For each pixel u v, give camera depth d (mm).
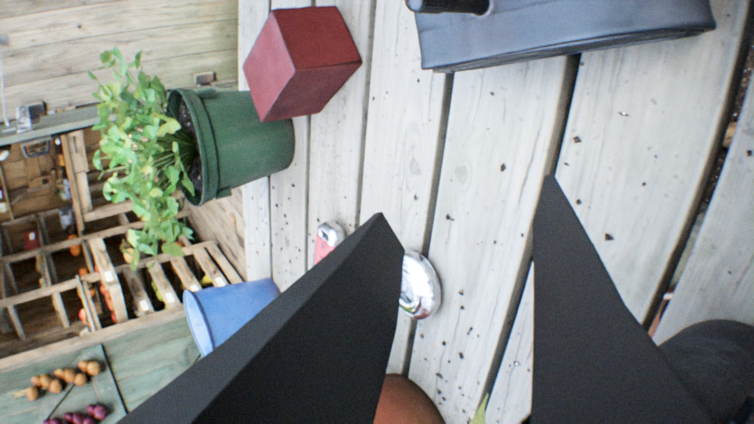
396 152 344
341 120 390
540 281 59
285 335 75
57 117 1673
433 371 367
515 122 258
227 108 420
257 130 430
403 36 311
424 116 314
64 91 1896
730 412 127
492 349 311
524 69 245
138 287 2977
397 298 98
